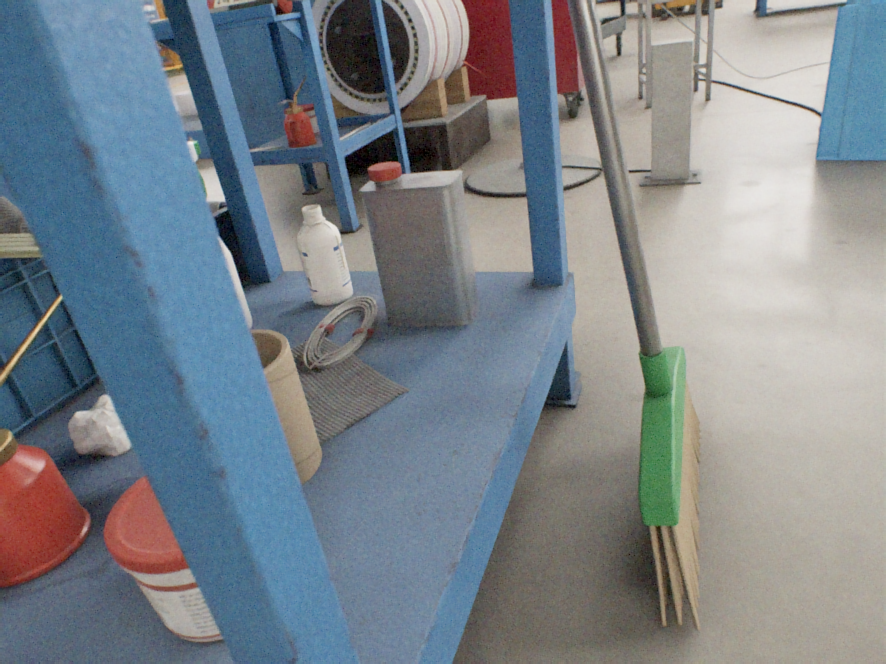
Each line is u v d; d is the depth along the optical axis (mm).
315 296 882
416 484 536
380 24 1883
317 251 845
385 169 720
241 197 938
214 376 227
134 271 196
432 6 2106
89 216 190
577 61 2606
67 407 739
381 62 1965
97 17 179
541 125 747
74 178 185
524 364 679
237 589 267
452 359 710
